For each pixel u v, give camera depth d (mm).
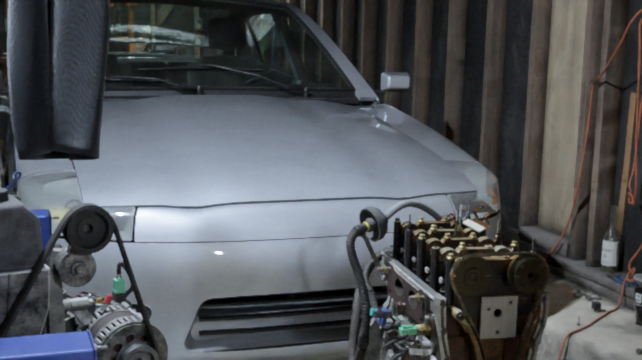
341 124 3666
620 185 3802
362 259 2897
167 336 2789
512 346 2137
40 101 2130
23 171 3002
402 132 3747
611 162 3811
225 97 3931
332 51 4505
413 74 5608
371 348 2491
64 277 1517
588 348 3141
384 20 5993
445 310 2063
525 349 2093
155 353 1588
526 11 4422
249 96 3994
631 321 3417
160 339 1627
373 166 3177
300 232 2839
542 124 4287
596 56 3843
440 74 5272
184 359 2806
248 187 2902
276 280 2815
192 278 2748
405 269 2293
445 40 5208
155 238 2735
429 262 2258
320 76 6904
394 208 2420
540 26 4199
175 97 3879
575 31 4036
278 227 2824
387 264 2438
